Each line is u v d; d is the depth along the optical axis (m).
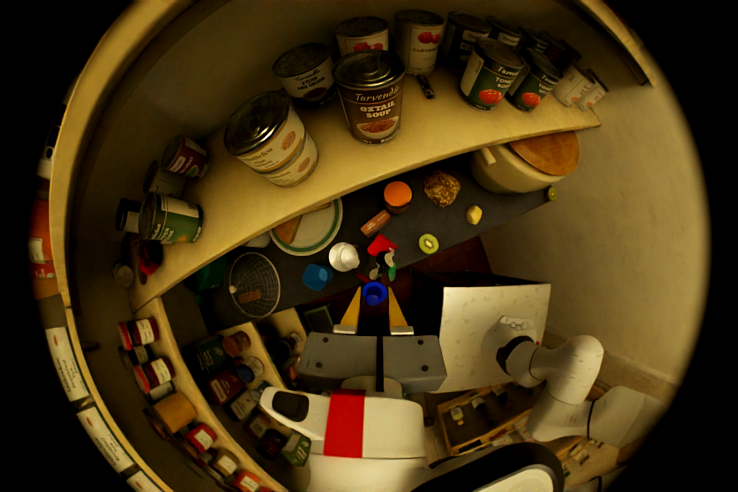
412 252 0.583
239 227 0.260
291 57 0.186
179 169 0.221
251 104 0.161
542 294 0.513
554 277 0.681
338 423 0.089
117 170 0.155
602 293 0.379
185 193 0.279
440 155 0.243
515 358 0.357
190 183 0.279
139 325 0.217
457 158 0.586
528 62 0.139
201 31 0.080
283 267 0.614
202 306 0.640
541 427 0.168
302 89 0.213
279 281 0.608
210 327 0.632
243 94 0.244
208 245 0.265
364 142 0.246
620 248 0.279
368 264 0.592
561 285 0.636
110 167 0.132
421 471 0.063
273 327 0.976
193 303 0.619
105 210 0.183
